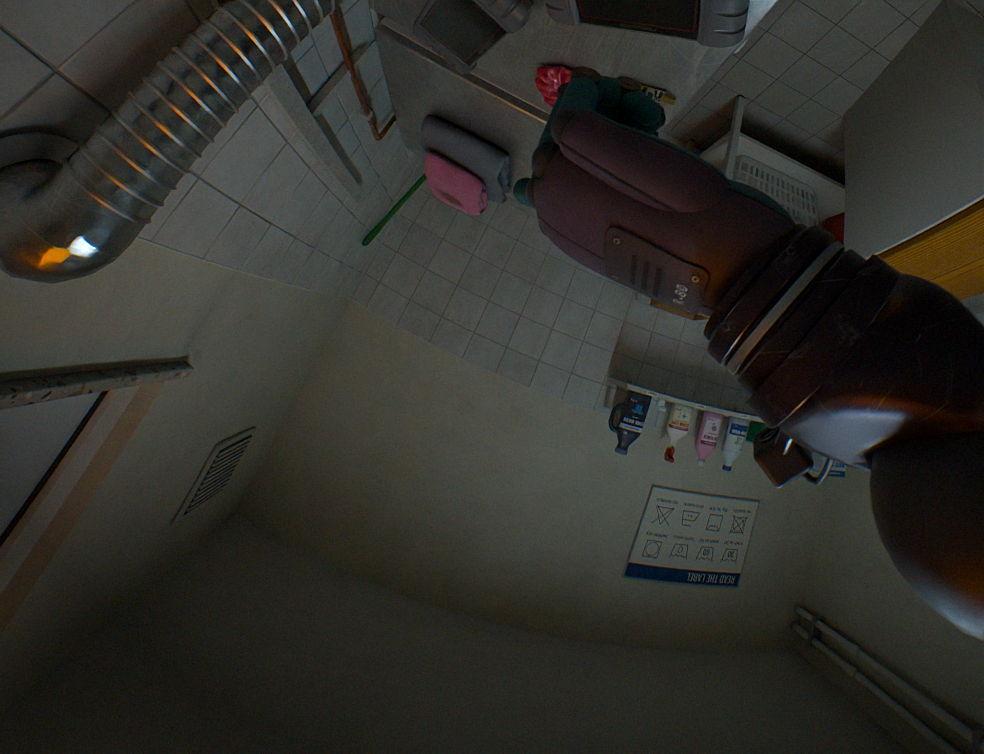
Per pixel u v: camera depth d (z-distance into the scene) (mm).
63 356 231
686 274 124
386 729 341
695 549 1139
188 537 490
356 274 1314
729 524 1235
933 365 68
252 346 695
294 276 830
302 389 1076
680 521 1208
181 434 457
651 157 134
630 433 1284
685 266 123
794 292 101
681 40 489
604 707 551
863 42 1478
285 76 536
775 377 89
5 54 154
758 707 599
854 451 84
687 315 1721
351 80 775
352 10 704
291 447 936
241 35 329
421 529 937
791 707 598
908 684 541
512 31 518
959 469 54
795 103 1851
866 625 789
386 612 663
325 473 933
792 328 94
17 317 182
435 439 1165
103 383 272
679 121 2247
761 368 96
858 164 1495
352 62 751
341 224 1036
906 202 1099
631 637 859
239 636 382
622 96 187
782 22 1555
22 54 167
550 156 156
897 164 1225
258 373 746
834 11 1432
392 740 324
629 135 141
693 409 1409
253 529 702
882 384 71
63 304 232
